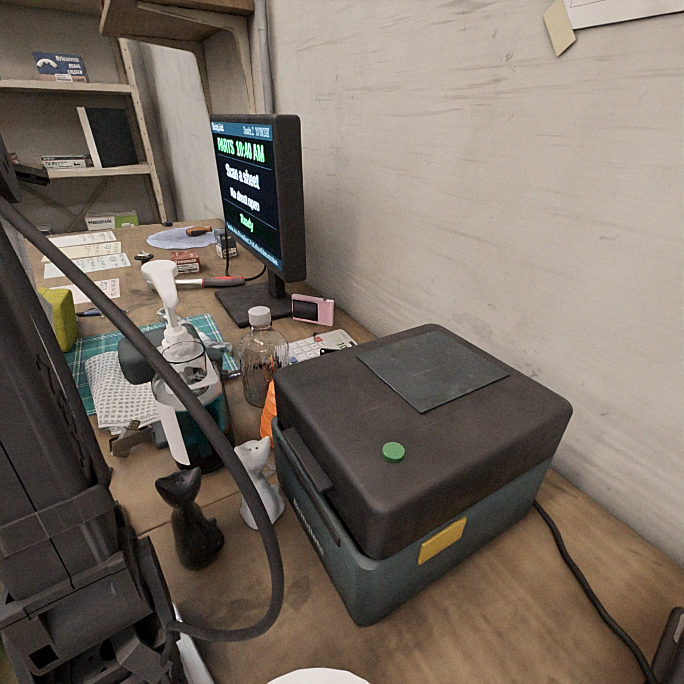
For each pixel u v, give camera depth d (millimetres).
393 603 334
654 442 386
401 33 531
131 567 235
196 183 1934
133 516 423
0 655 313
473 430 318
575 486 479
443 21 469
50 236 1377
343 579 325
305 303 808
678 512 384
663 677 301
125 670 241
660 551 398
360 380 376
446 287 585
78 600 221
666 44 302
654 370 369
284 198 620
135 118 2433
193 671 294
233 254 1198
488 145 460
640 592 362
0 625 194
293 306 823
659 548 409
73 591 211
